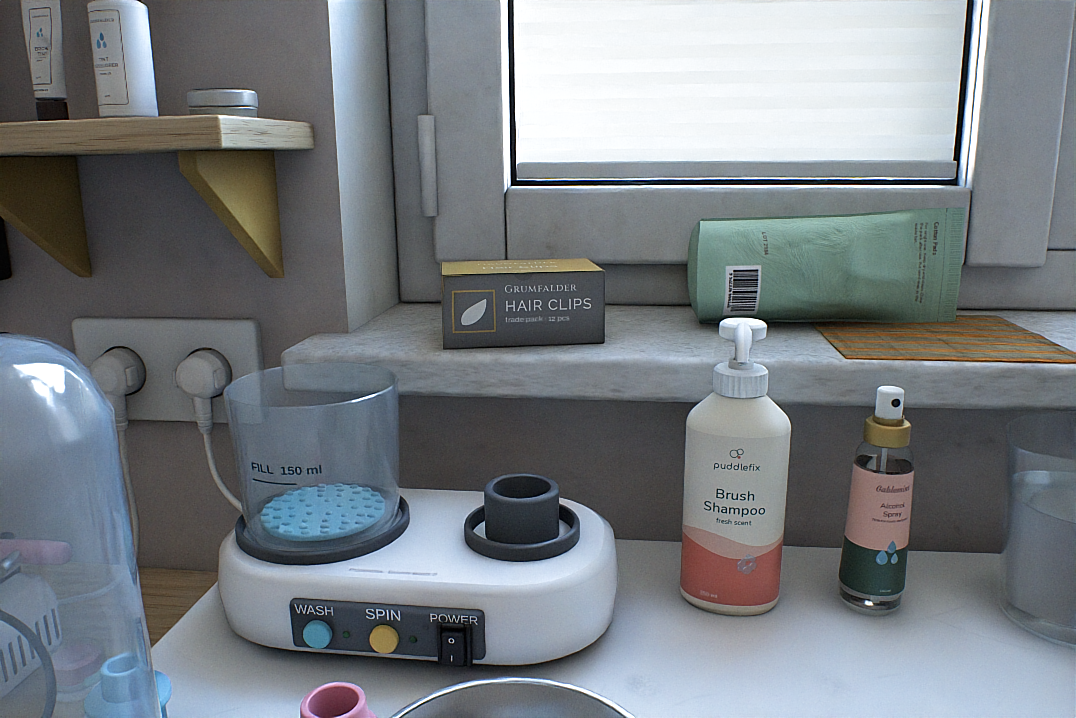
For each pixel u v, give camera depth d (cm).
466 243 67.8
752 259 57.4
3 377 64.7
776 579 47.9
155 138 44.4
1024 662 42.8
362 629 42.0
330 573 43.1
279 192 58.1
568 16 64.5
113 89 48.5
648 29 64.0
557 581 42.2
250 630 43.9
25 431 65.7
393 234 70.5
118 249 60.8
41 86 50.7
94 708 35.2
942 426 56.3
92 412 63.3
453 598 41.6
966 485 57.1
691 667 43.2
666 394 52.0
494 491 47.2
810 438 57.7
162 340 61.0
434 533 47.6
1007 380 49.1
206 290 60.7
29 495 67.1
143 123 44.3
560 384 52.7
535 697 33.4
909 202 62.7
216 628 47.2
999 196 61.7
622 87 65.4
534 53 65.6
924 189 62.4
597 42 64.8
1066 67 59.0
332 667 43.6
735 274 57.4
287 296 60.0
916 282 59.7
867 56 62.5
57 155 56.2
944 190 62.2
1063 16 58.1
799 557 54.9
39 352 63.7
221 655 44.6
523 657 41.9
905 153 63.9
